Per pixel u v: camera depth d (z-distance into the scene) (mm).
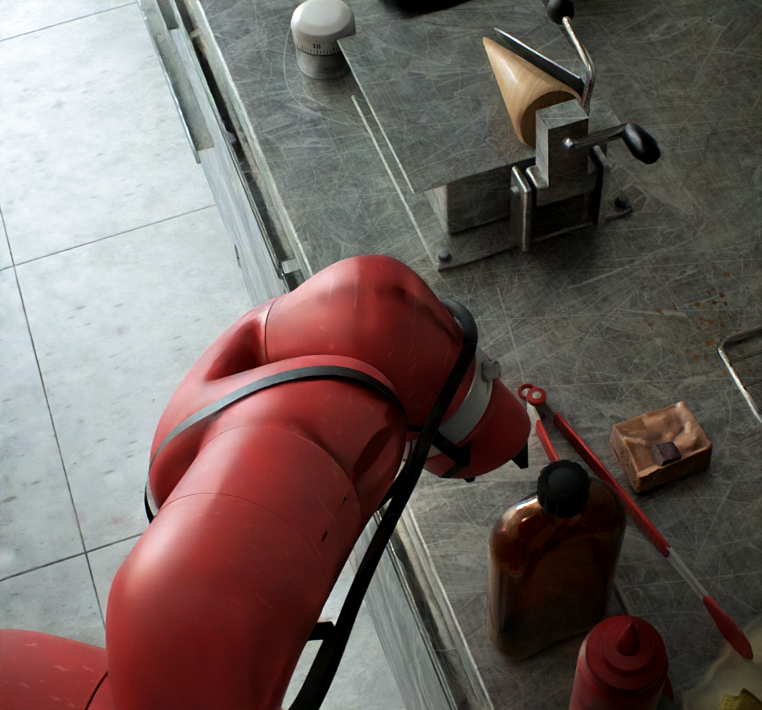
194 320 2312
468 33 1249
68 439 2191
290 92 1339
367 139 1296
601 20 1373
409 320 679
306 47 1313
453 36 1248
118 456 2168
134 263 2391
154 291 2353
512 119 1139
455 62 1228
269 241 1292
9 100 2646
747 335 1144
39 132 2590
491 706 976
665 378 1124
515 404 764
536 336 1156
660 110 1297
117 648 512
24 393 2248
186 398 643
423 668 1422
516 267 1199
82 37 2737
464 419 725
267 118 1320
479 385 729
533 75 1140
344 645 564
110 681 525
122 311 2332
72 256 2409
